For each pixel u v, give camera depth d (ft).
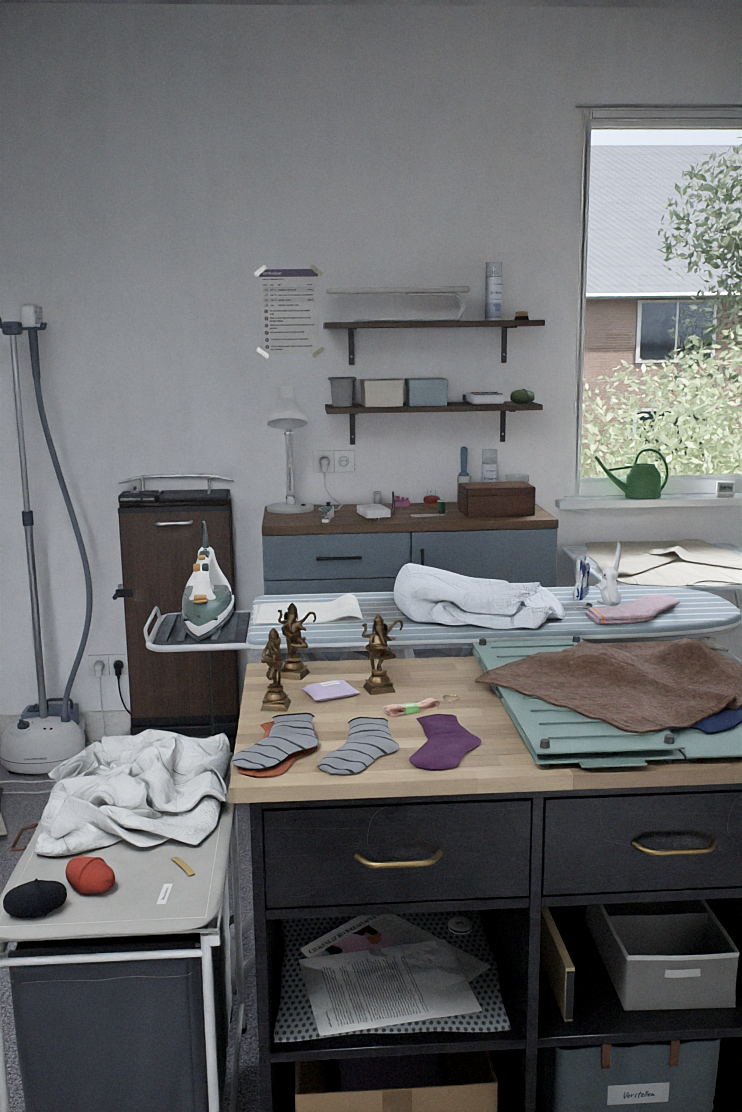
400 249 12.153
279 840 5.163
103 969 5.172
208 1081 5.265
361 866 5.222
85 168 11.742
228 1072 7.181
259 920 5.240
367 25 11.623
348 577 11.475
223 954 6.803
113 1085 5.323
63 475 12.444
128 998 5.231
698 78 11.974
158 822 5.925
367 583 11.504
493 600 7.378
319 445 12.571
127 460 12.457
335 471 12.614
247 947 8.643
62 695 13.015
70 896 5.343
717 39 11.898
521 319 11.944
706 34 11.879
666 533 13.091
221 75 11.632
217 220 11.952
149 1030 5.263
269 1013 5.437
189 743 6.535
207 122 11.725
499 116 11.917
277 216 11.986
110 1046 5.269
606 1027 5.595
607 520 13.005
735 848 5.339
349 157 11.903
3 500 12.459
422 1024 5.627
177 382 12.304
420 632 7.221
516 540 11.513
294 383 12.396
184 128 11.722
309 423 12.507
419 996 5.851
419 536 11.431
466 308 12.345
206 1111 5.446
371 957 6.227
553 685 6.059
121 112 11.644
